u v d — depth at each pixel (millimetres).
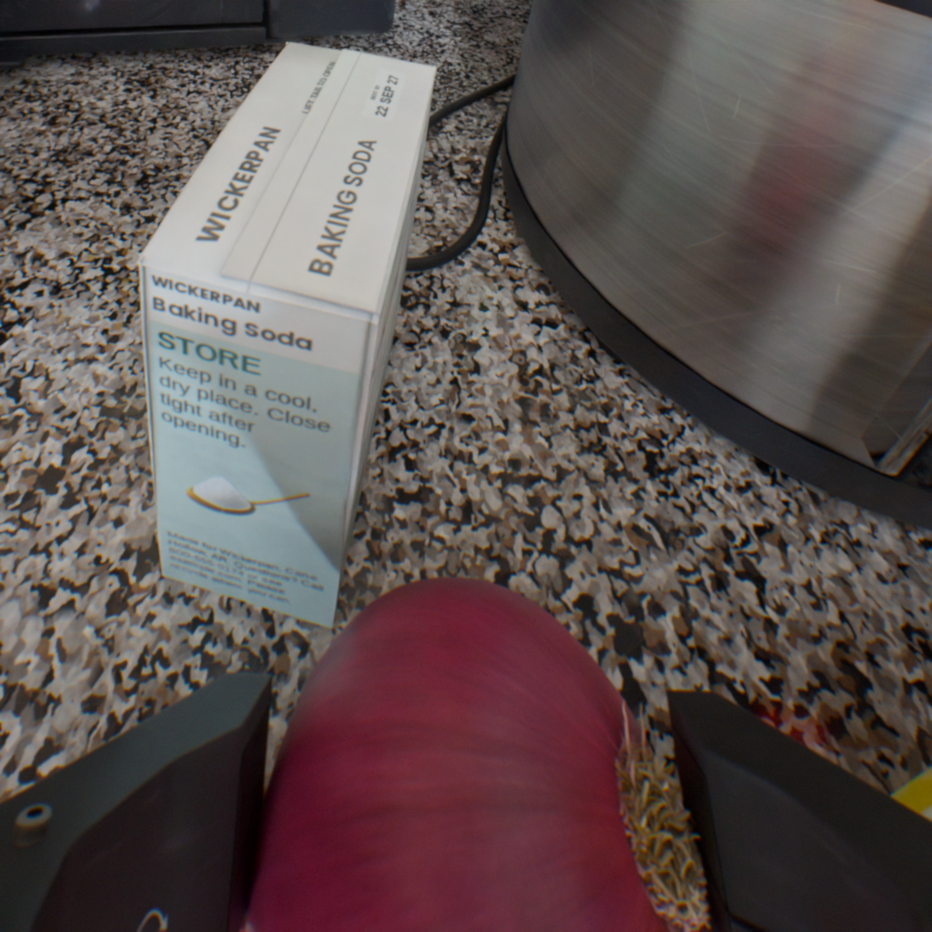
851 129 154
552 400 221
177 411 133
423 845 87
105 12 351
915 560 189
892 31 143
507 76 417
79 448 192
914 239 153
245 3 373
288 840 95
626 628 167
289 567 151
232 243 119
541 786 92
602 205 219
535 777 93
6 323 225
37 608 159
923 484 166
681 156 189
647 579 177
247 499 141
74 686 147
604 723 103
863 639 171
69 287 241
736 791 89
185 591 165
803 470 191
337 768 98
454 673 104
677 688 158
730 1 168
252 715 105
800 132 162
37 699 145
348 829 91
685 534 189
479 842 87
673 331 204
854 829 77
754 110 169
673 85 187
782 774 88
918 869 71
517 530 185
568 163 234
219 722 101
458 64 425
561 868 86
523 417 215
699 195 187
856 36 148
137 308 236
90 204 279
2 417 197
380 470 195
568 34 232
